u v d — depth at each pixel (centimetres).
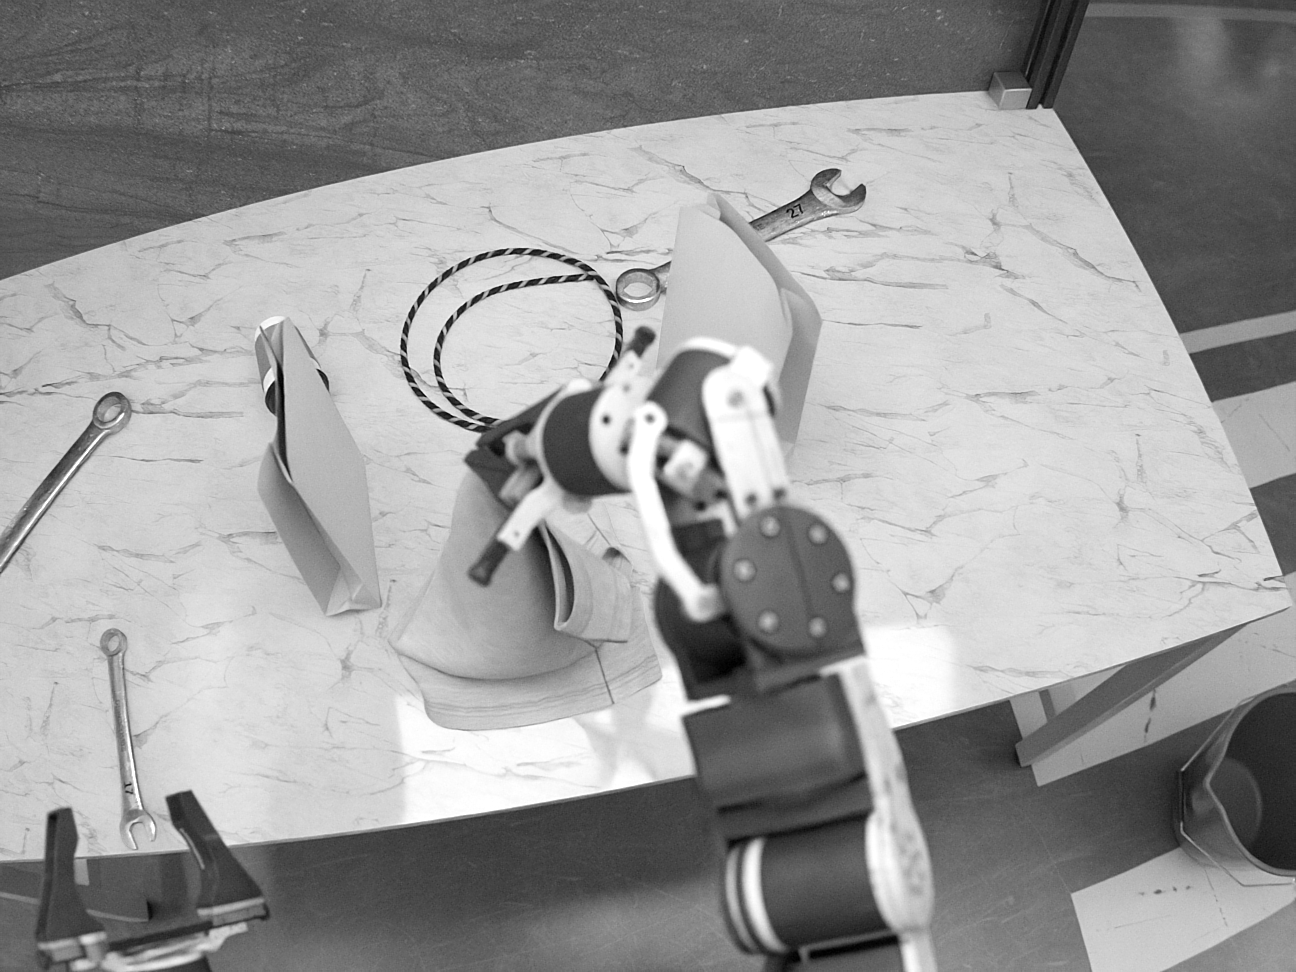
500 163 112.0
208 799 80.5
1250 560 90.1
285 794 81.0
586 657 86.4
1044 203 109.9
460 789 81.6
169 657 86.2
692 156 112.2
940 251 106.2
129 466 95.1
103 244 108.3
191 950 52.2
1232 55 244.4
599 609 75.8
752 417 44.1
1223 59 243.0
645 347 59.0
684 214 78.3
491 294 103.1
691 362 45.9
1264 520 178.6
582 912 149.8
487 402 97.9
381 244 106.9
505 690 85.2
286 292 104.3
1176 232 211.0
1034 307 103.1
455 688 84.6
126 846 78.1
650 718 84.5
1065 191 110.9
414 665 84.8
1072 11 102.9
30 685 84.4
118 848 78.0
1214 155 223.7
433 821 81.2
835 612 42.5
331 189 110.9
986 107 117.0
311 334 101.8
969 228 107.8
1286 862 132.8
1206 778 130.3
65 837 49.1
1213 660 166.2
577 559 74.5
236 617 88.1
